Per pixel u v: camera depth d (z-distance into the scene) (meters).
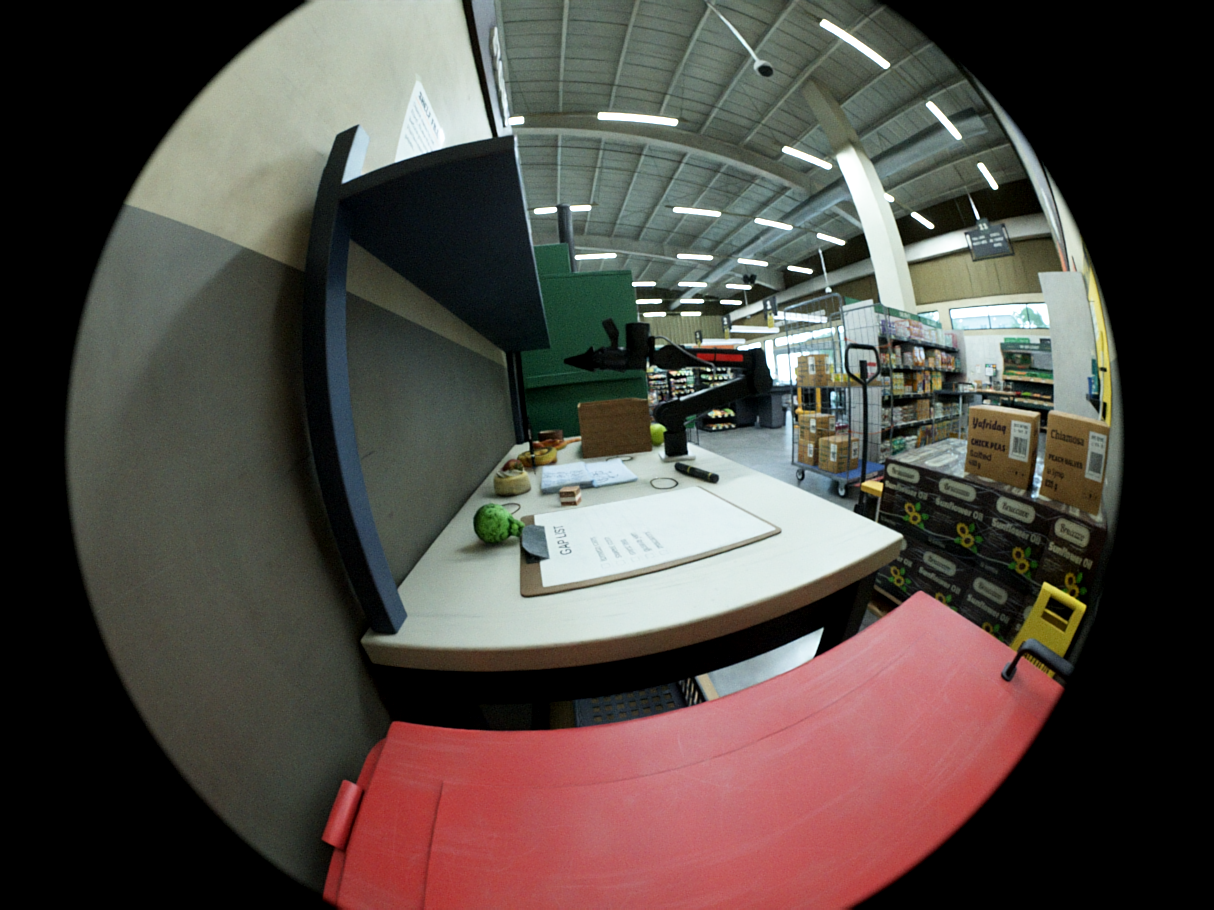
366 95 0.162
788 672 0.175
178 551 0.061
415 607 0.271
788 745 0.111
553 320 1.660
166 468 0.061
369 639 0.213
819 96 2.246
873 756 0.073
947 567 0.614
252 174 0.078
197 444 0.088
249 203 0.090
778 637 0.318
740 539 0.347
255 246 0.115
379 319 0.338
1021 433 0.353
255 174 0.081
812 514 0.379
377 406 0.335
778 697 0.155
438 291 0.459
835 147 2.729
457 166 0.179
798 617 0.317
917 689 0.097
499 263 0.402
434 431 0.518
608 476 0.679
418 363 0.466
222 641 0.073
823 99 2.224
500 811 0.091
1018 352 2.461
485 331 0.826
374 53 0.116
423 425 0.473
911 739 0.065
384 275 0.340
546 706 0.738
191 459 0.083
